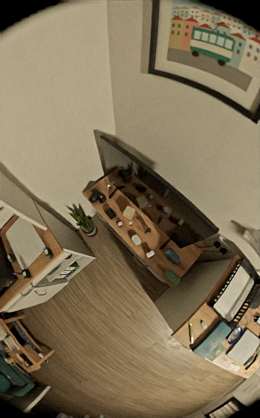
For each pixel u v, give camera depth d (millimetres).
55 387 560
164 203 627
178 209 567
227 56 115
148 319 1118
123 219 984
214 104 297
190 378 719
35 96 330
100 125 726
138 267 1325
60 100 431
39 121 443
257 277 547
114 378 780
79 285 1242
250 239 501
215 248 866
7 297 480
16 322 870
